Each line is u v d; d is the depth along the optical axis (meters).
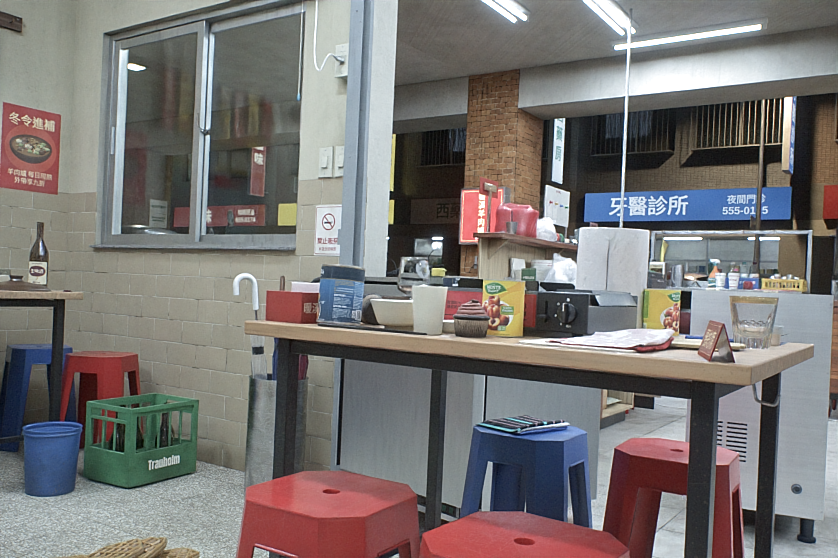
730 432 2.651
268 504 1.214
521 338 1.324
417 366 1.329
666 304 1.602
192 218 3.483
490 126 7.507
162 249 3.532
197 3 3.433
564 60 7.014
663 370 1.043
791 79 6.021
